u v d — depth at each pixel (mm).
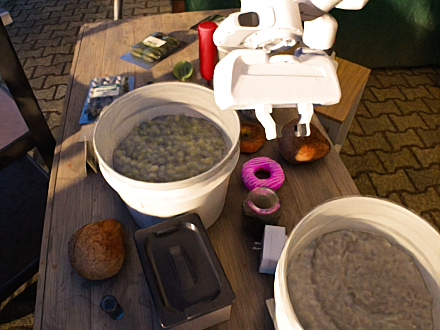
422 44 2133
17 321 1126
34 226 1181
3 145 808
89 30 1318
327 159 867
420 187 1590
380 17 1918
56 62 2270
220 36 453
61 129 923
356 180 1614
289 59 454
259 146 868
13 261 1083
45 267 651
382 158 1715
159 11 2815
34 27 2651
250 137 873
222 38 456
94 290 624
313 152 794
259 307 614
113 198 771
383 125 1888
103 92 987
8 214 1209
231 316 602
